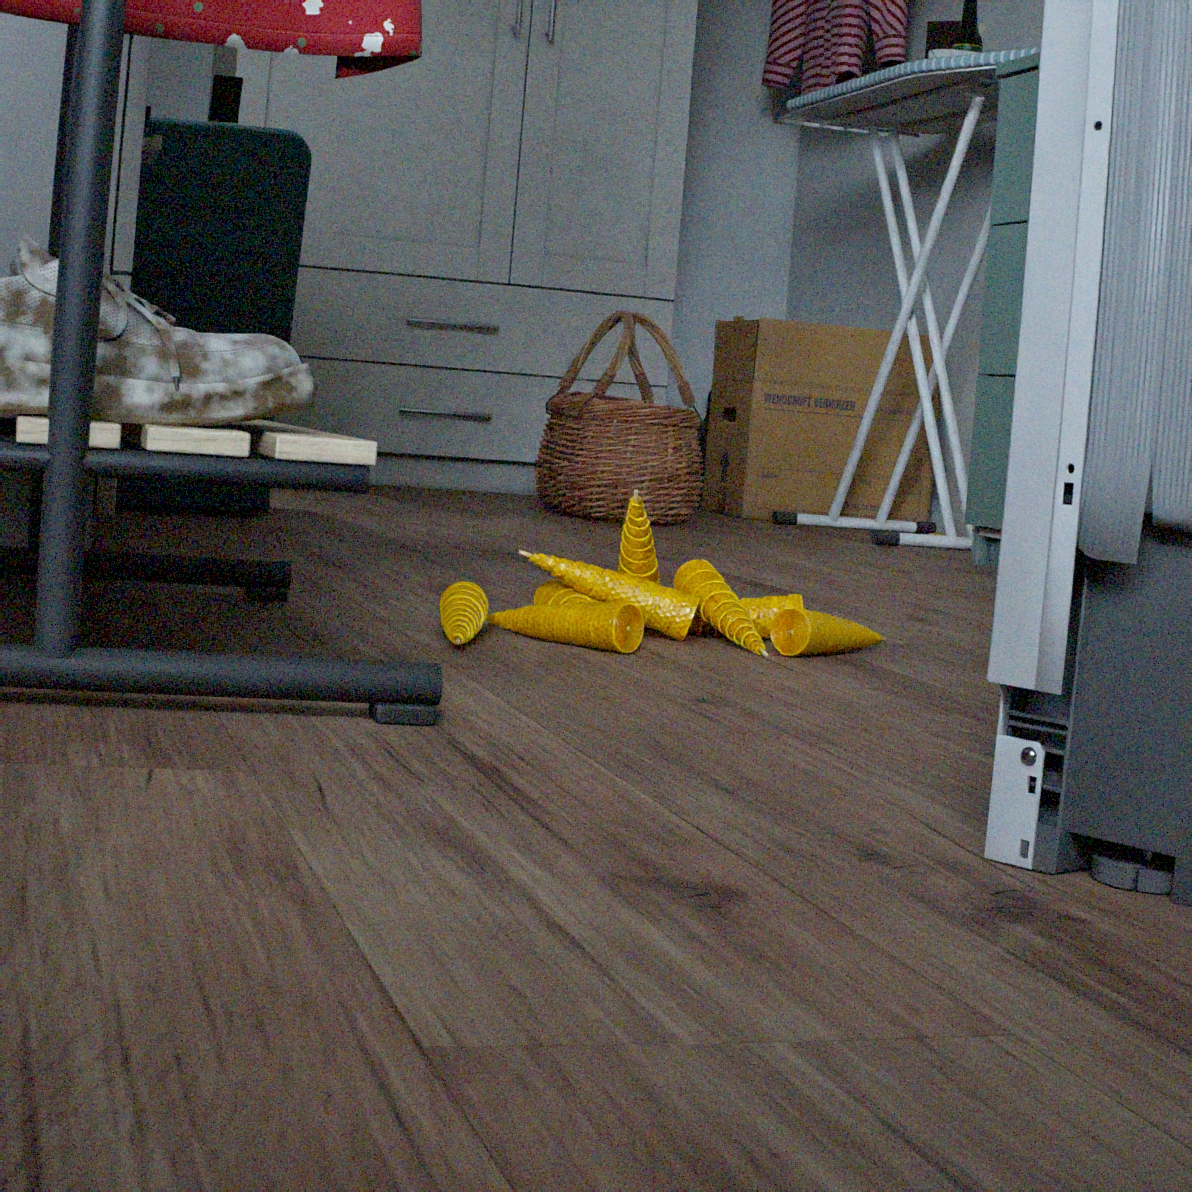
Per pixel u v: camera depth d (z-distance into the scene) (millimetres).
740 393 4199
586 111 4400
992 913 813
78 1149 477
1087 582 880
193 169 2709
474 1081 559
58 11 1248
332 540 2611
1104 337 859
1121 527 850
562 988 659
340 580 2056
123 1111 507
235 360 1195
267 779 973
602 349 4462
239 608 1718
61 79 1755
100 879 747
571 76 4382
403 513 3364
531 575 2312
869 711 1394
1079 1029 652
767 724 1295
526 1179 488
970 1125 551
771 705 1387
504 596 2027
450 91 4310
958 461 3719
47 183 1762
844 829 967
